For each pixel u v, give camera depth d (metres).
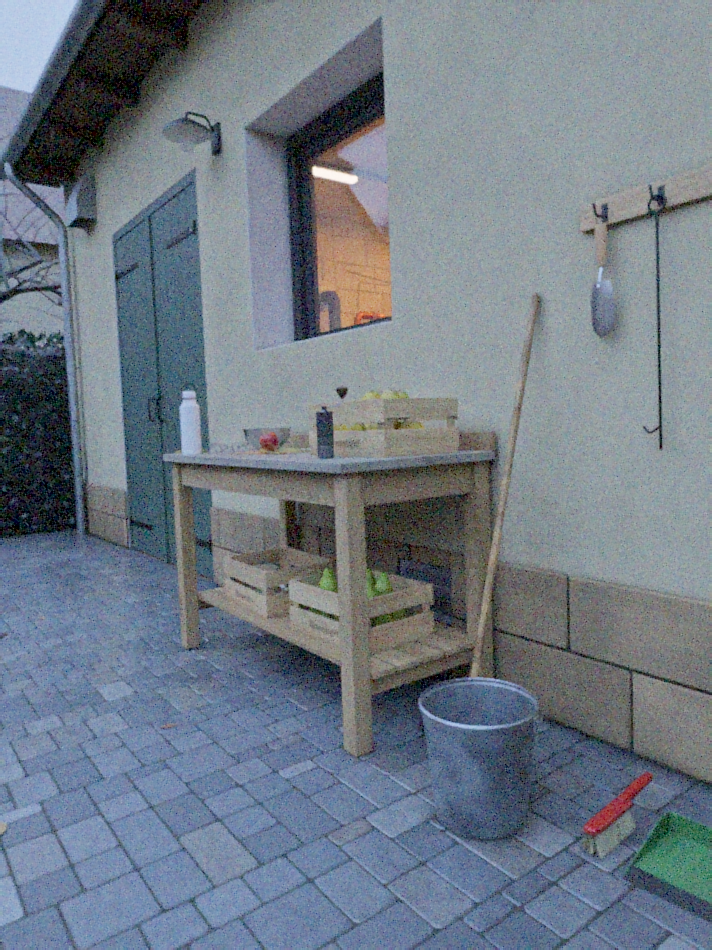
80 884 1.381
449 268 2.260
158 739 2.010
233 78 3.377
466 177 2.171
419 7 2.290
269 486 2.177
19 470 6.089
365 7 2.518
